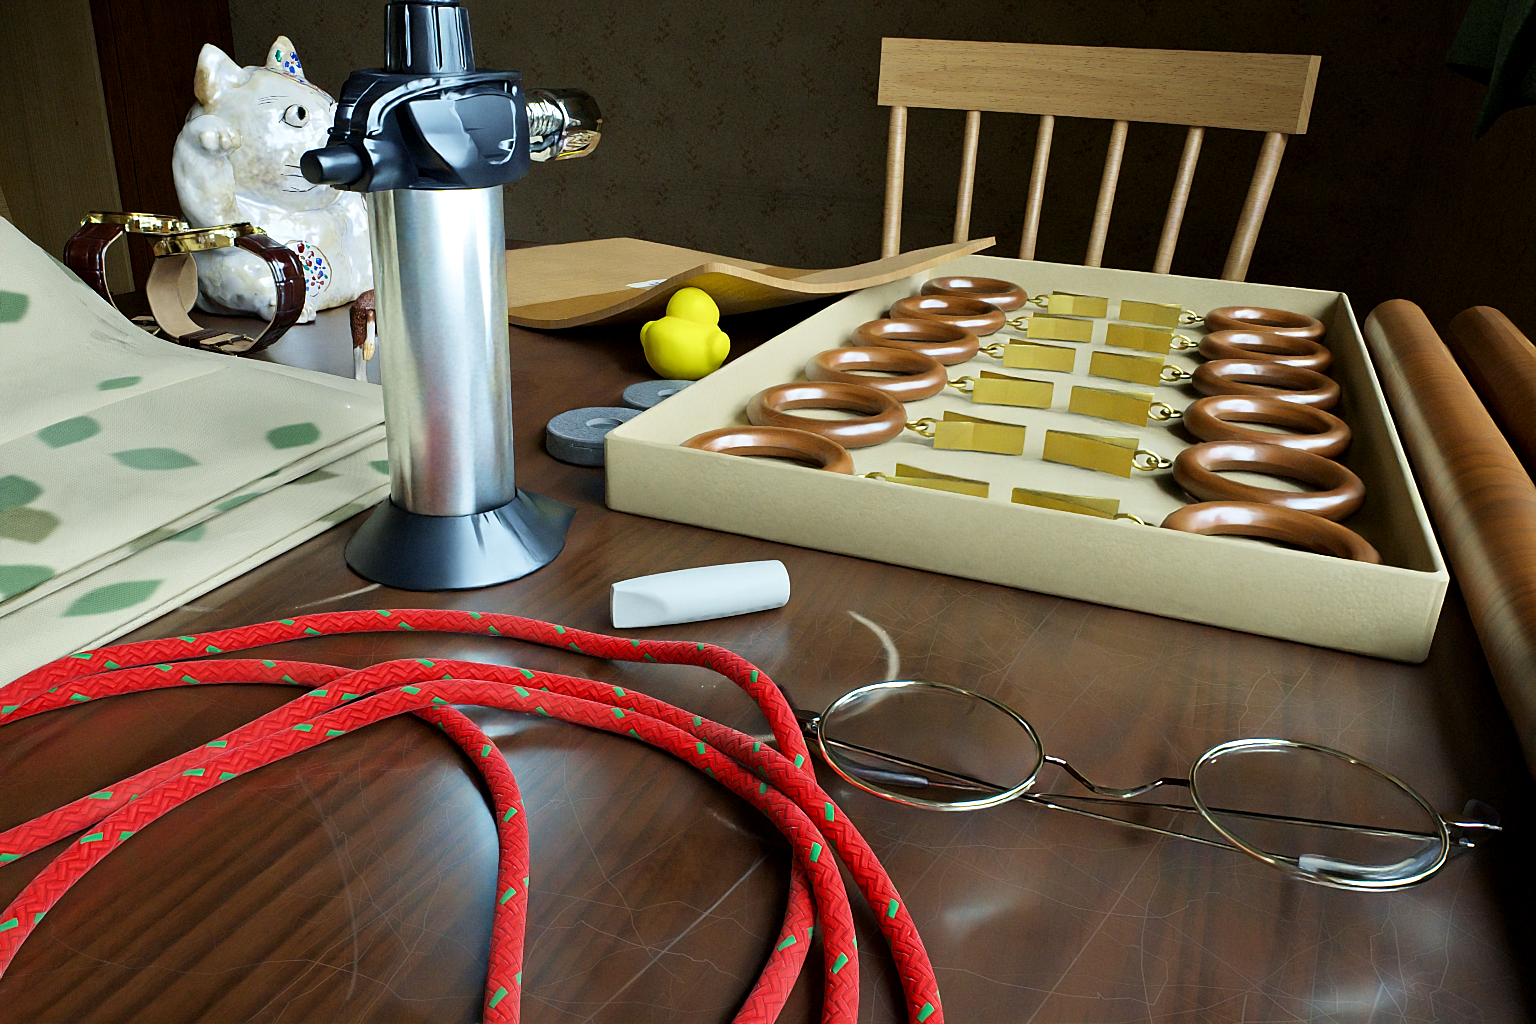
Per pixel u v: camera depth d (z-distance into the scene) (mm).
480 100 278
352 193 600
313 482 355
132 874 197
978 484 350
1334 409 482
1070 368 516
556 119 322
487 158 282
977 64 1094
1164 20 2657
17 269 424
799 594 308
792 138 3058
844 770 212
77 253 484
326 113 557
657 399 434
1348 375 516
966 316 570
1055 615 302
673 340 475
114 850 203
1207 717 259
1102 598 307
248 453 349
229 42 3525
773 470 330
